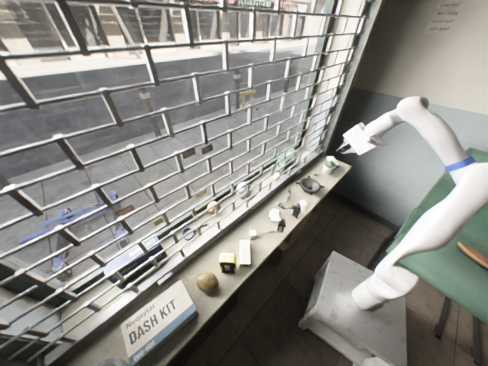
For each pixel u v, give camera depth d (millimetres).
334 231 1583
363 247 1472
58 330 618
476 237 1038
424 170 1248
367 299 752
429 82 1047
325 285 879
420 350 1011
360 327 759
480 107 955
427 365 966
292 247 1342
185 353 879
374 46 1148
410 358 986
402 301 831
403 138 1253
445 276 871
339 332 921
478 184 529
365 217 1700
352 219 1681
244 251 818
